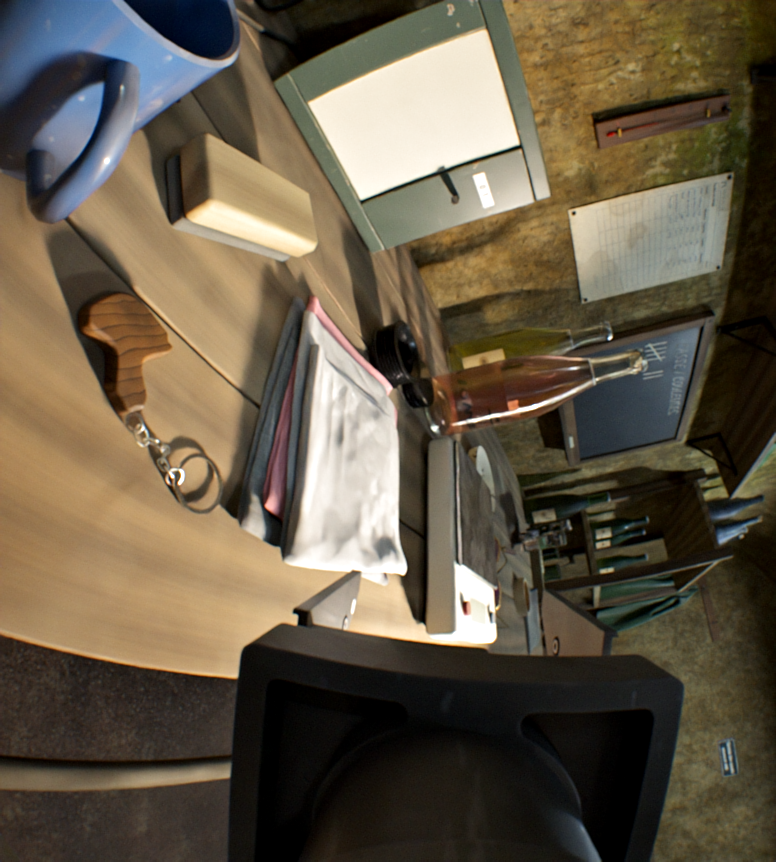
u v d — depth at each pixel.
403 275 0.584
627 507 1.612
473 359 0.695
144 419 0.150
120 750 0.521
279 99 0.323
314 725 0.075
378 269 0.485
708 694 1.875
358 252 0.435
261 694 0.067
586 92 0.449
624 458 1.239
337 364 0.312
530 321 0.779
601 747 0.070
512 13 0.379
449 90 0.320
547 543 0.914
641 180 0.540
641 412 1.007
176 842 0.497
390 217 0.420
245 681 0.068
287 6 0.317
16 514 0.090
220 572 0.166
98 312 0.129
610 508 1.609
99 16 0.065
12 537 0.086
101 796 0.430
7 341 0.098
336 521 0.251
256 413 0.224
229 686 0.855
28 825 0.284
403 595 0.338
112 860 0.362
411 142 0.359
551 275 0.692
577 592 2.696
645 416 1.022
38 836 0.285
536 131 0.344
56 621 0.090
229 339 0.215
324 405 0.272
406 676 0.069
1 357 0.096
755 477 1.448
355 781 0.053
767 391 0.787
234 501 0.189
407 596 0.345
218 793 0.661
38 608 0.086
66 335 0.122
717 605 2.209
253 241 0.227
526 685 0.067
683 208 0.566
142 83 0.090
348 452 0.291
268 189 0.220
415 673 0.069
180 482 0.161
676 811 1.469
